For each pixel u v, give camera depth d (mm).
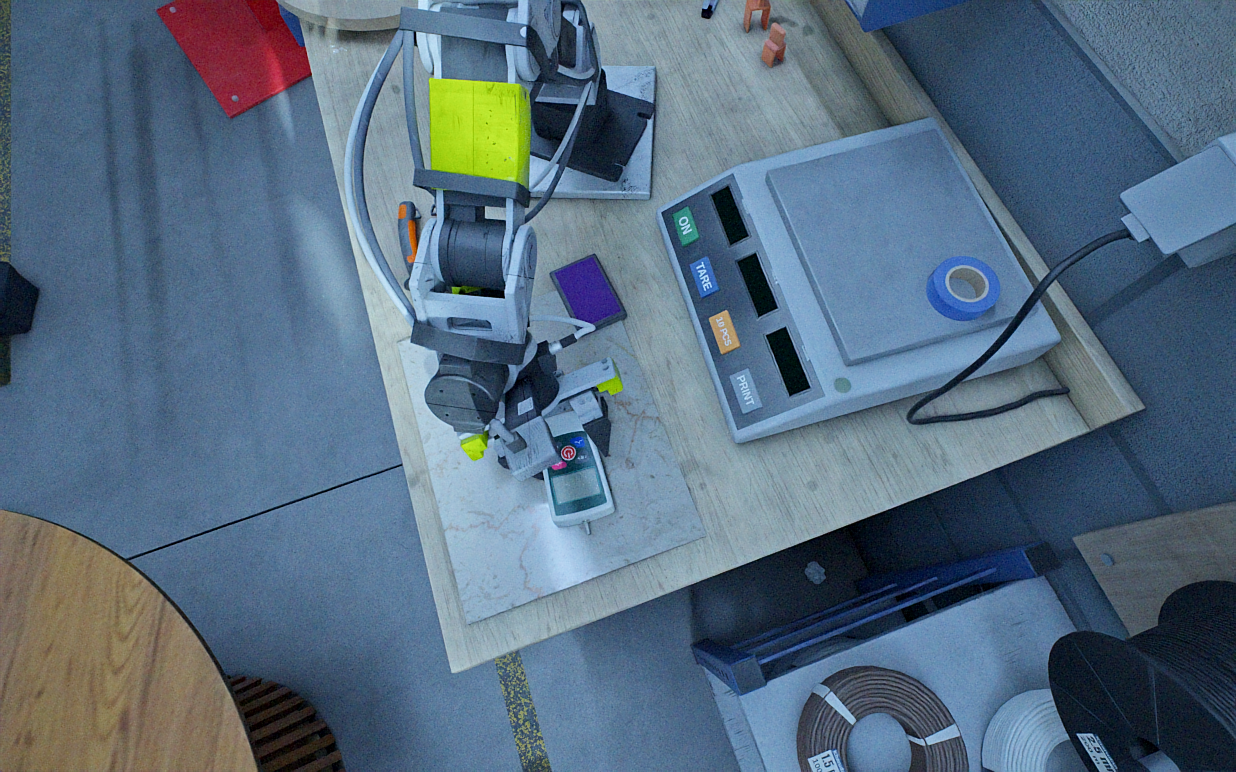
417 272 466
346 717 1405
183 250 1861
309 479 1601
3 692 748
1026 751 723
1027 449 658
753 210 687
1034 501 821
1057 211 637
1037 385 683
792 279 654
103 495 1605
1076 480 736
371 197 802
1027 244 676
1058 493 773
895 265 637
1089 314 642
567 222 778
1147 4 492
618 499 651
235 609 1495
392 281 504
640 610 1463
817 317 638
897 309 619
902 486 649
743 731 1280
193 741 722
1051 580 841
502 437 432
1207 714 441
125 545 1558
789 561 1490
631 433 676
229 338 1752
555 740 1375
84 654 759
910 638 818
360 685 1427
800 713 792
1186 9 467
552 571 628
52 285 1834
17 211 1933
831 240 650
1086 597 784
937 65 729
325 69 882
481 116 450
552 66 510
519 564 632
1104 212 587
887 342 607
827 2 855
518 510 651
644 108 806
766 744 781
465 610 618
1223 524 549
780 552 1498
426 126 840
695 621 1451
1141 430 626
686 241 711
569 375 601
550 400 578
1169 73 493
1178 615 590
